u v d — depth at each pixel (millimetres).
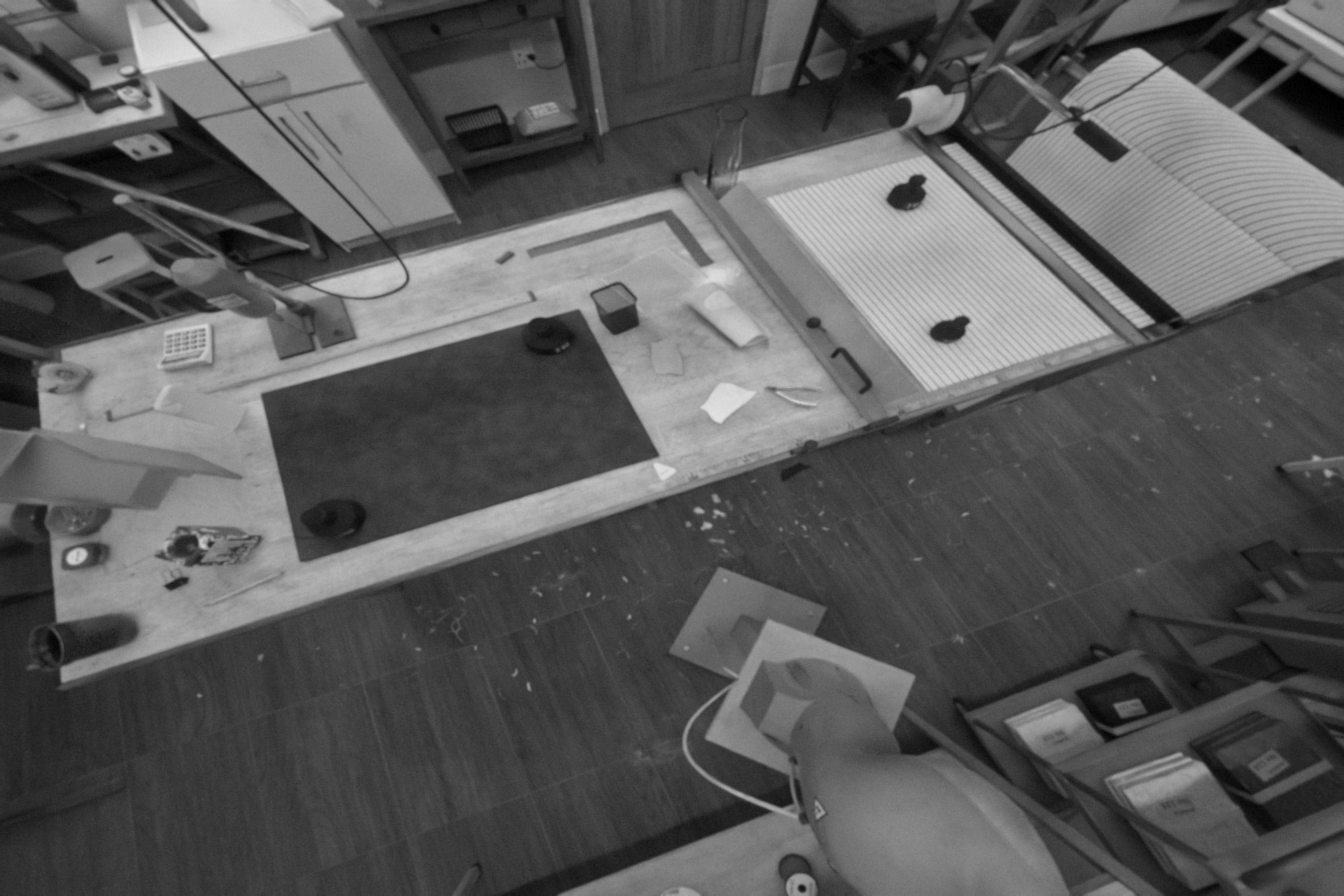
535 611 1576
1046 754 1236
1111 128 1002
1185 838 926
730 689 853
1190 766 969
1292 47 2214
